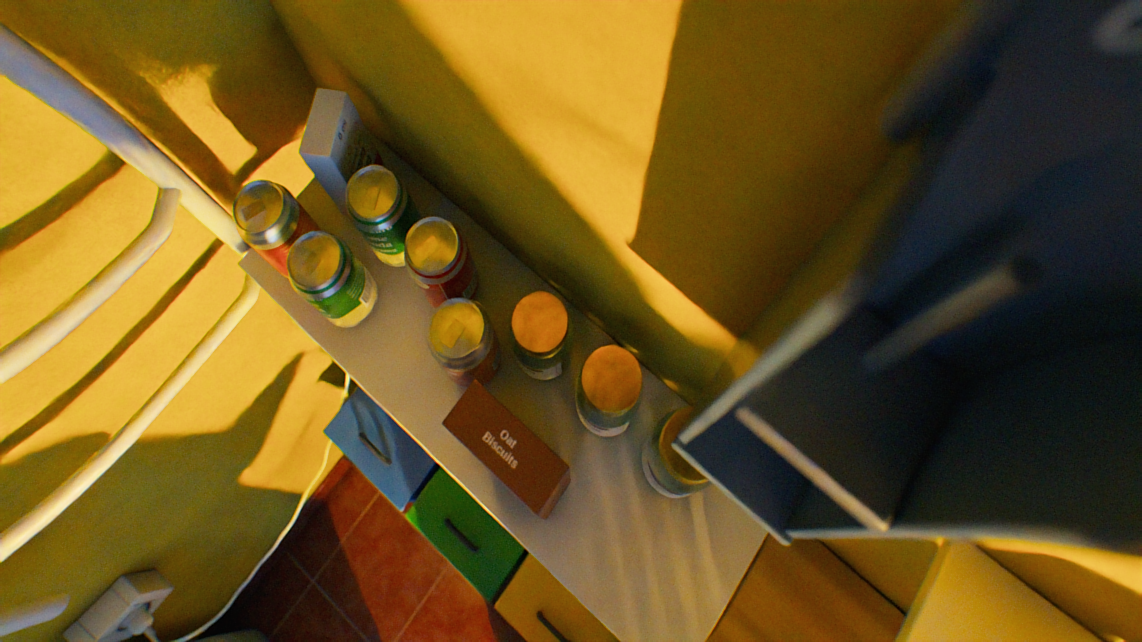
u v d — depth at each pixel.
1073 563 0.369
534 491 0.503
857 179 0.259
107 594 1.034
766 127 0.275
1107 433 0.192
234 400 1.032
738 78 0.265
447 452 0.660
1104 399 0.202
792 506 0.419
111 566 1.009
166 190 0.610
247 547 1.380
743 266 0.378
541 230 0.596
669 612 0.612
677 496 0.596
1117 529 0.171
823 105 0.243
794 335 0.205
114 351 0.762
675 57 0.283
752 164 0.301
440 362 0.586
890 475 0.276
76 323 0.580
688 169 0.342
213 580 1.328
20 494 0.792
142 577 1.070
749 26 0.240
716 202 0.347
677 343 0.561
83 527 0.905
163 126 0.652
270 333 1.017
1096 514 0.178
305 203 0.749
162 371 0.849
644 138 0.351
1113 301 0.211
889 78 0.213
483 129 0.511
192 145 0.693
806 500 0.409
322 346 0.696
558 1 0.314
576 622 1.073
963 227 0.226
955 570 0.426
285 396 1.166
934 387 0.287
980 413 0.258
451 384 0.682
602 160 0.405
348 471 1.614
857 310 0.299
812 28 0.221
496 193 0.610
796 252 0.329
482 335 0.578
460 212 0.743
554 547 0.631
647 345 0.628
